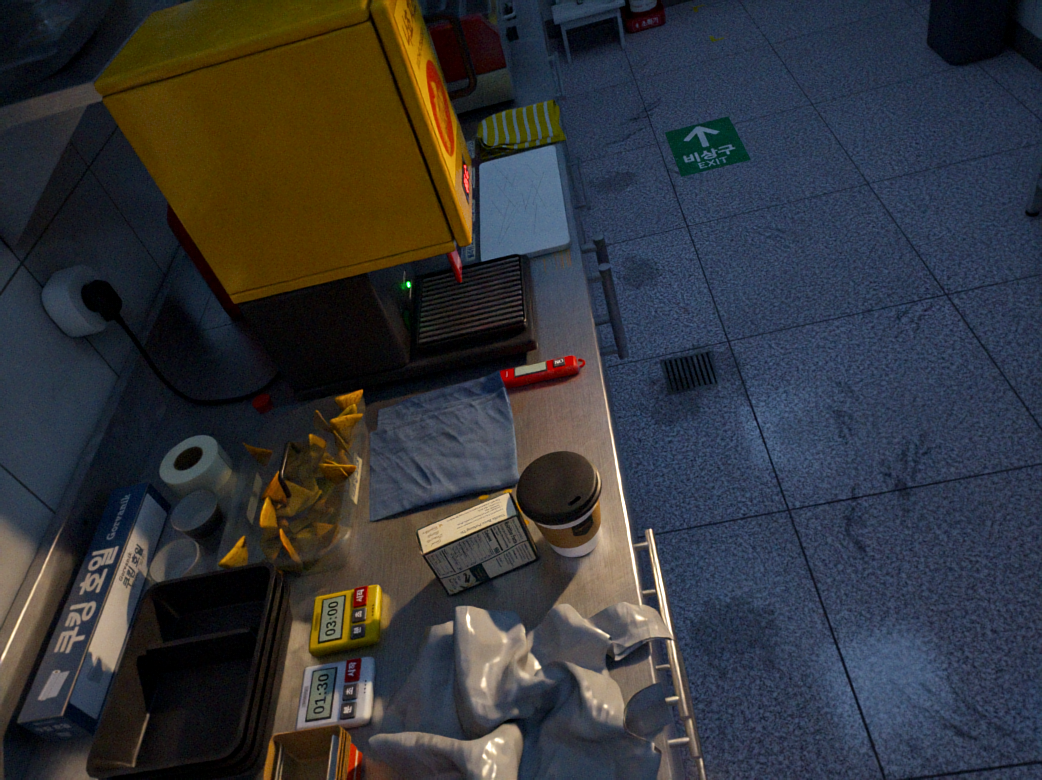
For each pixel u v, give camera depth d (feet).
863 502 6.027
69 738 2.826
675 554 6.114
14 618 2.900
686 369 7.458
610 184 10.035
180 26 2.903
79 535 3.273
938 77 9.881
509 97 5.488
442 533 2.694
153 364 3.857
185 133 2.807
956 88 9.613
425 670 2.522
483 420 3.414
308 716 2.596
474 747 2.171
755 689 5.261
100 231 3.952
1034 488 5.765
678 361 7.557
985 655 5.056
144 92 2.699
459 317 3.721
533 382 3.507
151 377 3.990
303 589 3.038
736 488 6.396
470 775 2.124
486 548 2.728
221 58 2.633
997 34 9.684
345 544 3.142
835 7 11.920
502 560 2.797
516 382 3.500
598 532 2.806
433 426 3.466
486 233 4.397
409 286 3.924
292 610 2.982
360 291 3.322
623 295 8.443
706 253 8.591
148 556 3.321
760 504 6.237
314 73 2.681
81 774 2.721
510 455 3.216
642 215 9.387
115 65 2.757
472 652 2.443
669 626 2.989
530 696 2.342
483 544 2.710
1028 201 7.695
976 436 6.184
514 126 5.230
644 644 2.546
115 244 4.051
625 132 10.862
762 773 4.899
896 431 6.398
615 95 11.699
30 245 3.451
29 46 2.729
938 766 4.693
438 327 3.707
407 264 3.977
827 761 4.857
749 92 10.785
